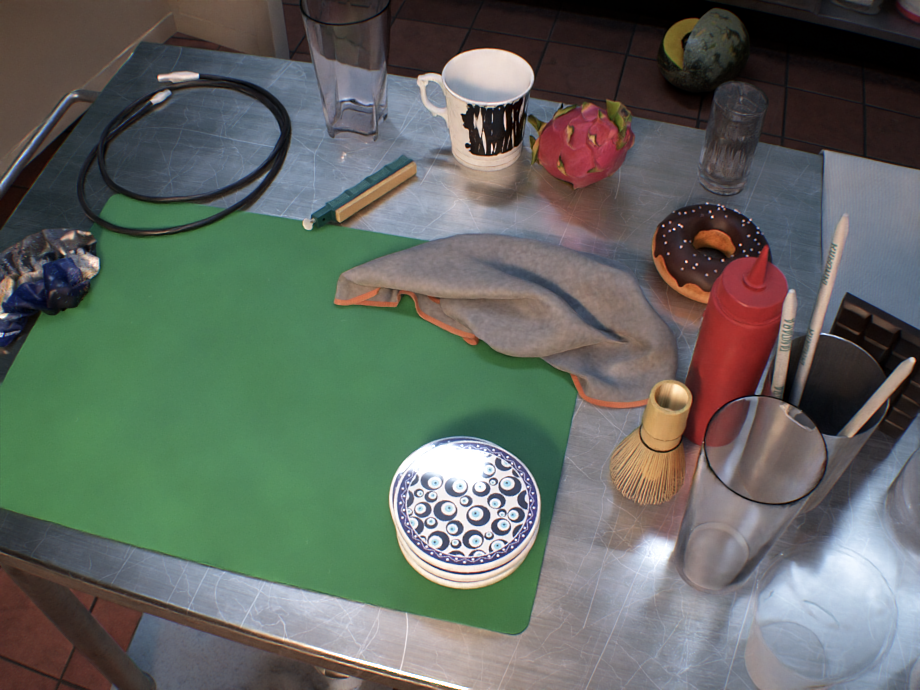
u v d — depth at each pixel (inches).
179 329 33.10
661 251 33.46
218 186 37.29
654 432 27.10
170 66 41.85
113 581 27.80
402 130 39.01
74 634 41.78
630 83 95.75
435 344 32.67
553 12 102.77
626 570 28.05
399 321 33.24
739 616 27.14
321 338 32.84
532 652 26.64
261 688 50.92
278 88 40.71
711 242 34.49
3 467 29.89
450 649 26.71
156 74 41.55
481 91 37.79
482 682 26.14
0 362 32.47
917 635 26.55
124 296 33.98
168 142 38.85
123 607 64.20
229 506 29.18
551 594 27.65
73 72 80.23
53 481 29.62
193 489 29.51
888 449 30.27
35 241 35.00
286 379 31.88
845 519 28.86
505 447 30.37
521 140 37.23
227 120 39.56
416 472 27.55
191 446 30.40
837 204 36.45
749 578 27.82
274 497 29.37
